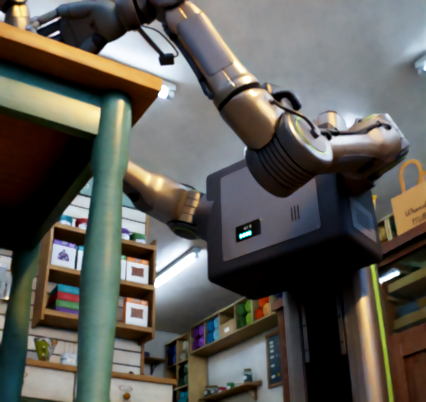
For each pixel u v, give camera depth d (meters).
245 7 2.805
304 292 1.419
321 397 1.278
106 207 0.799
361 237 1.228
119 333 3.422
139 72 0.899
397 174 4.131
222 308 6.409
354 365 1.260
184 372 6.496
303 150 0.846
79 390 0.682
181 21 0.920
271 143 0.871
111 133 0.856
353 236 1.198
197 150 3.842
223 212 1.412
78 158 0.983
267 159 0.874
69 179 0.999
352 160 1.036
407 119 3.583
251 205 1.364
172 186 1.464
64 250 3.396
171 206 1.460
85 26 0.970
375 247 1.274
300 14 2.846
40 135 0.994
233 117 0.878
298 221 1.259
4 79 0.817
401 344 1.714
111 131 0.858
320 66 3.172
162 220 1.511
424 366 1.622
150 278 3.629
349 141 1.022
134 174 1.428
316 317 1.370
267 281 1.366
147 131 3.654
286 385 2.119
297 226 1.255
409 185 4.263
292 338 1.390
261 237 1.307
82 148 0.978
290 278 1.354
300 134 0.859
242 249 1.329
